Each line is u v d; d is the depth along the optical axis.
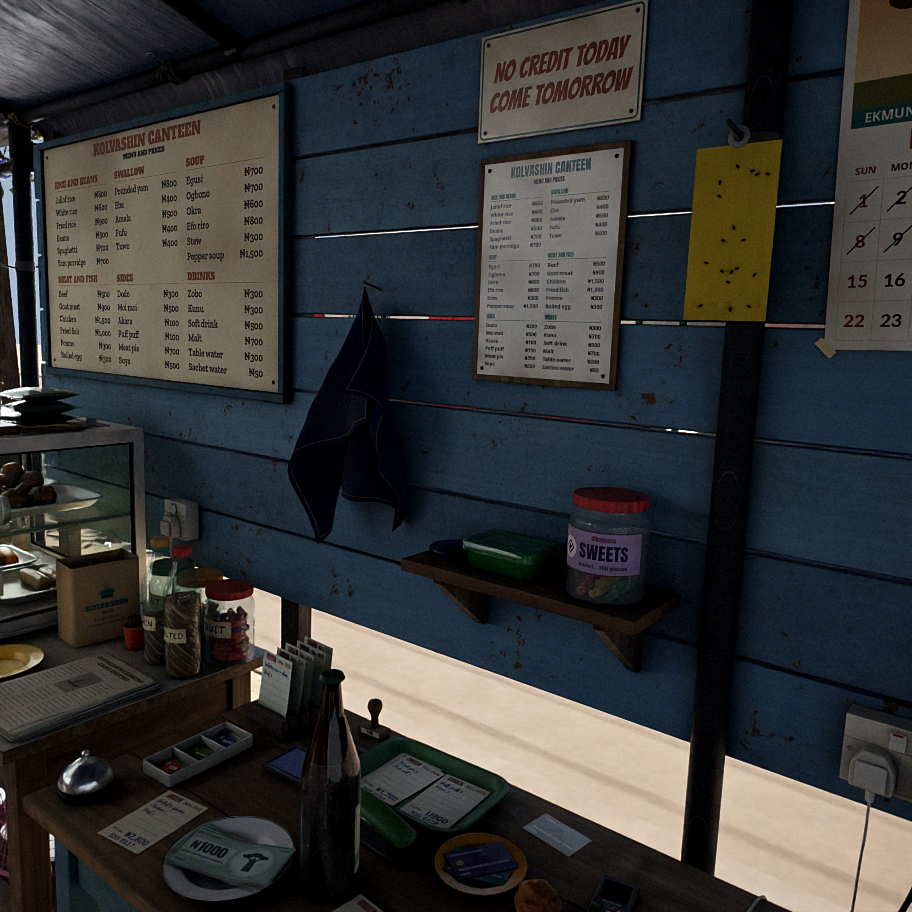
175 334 1.808
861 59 0.918
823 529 0.994
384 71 1.369
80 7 1.560
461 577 1.171
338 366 1.388
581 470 1.202
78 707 1.351
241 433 1.714
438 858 1.059
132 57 1.711
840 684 1.009
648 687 1.166
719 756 1.083
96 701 1.375
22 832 1.306
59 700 1.374
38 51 1.765
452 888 1.025
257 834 1.100
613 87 1.108
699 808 1.095
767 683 1.056
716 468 1.041
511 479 1.283
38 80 1.922
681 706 1.136
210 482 1.800
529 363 1.231
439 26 1.334
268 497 1.675
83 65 1.792
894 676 0.959
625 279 1.129
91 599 1.643
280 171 1.525
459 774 1.278
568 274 1.174
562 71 1.154
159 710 1.497
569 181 1.159
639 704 1.177
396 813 1.099
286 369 1.581
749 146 0.920
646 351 1.118
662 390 1.109
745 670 1.073
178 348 1.806
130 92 1.832
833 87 0.942
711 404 1.067
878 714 0.961
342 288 1.482
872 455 0.954
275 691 1.412
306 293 1.545
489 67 1.231
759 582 1.049
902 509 0.938
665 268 1.091
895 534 0.945
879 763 0.924
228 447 1.747
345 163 1.448
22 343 2.249
